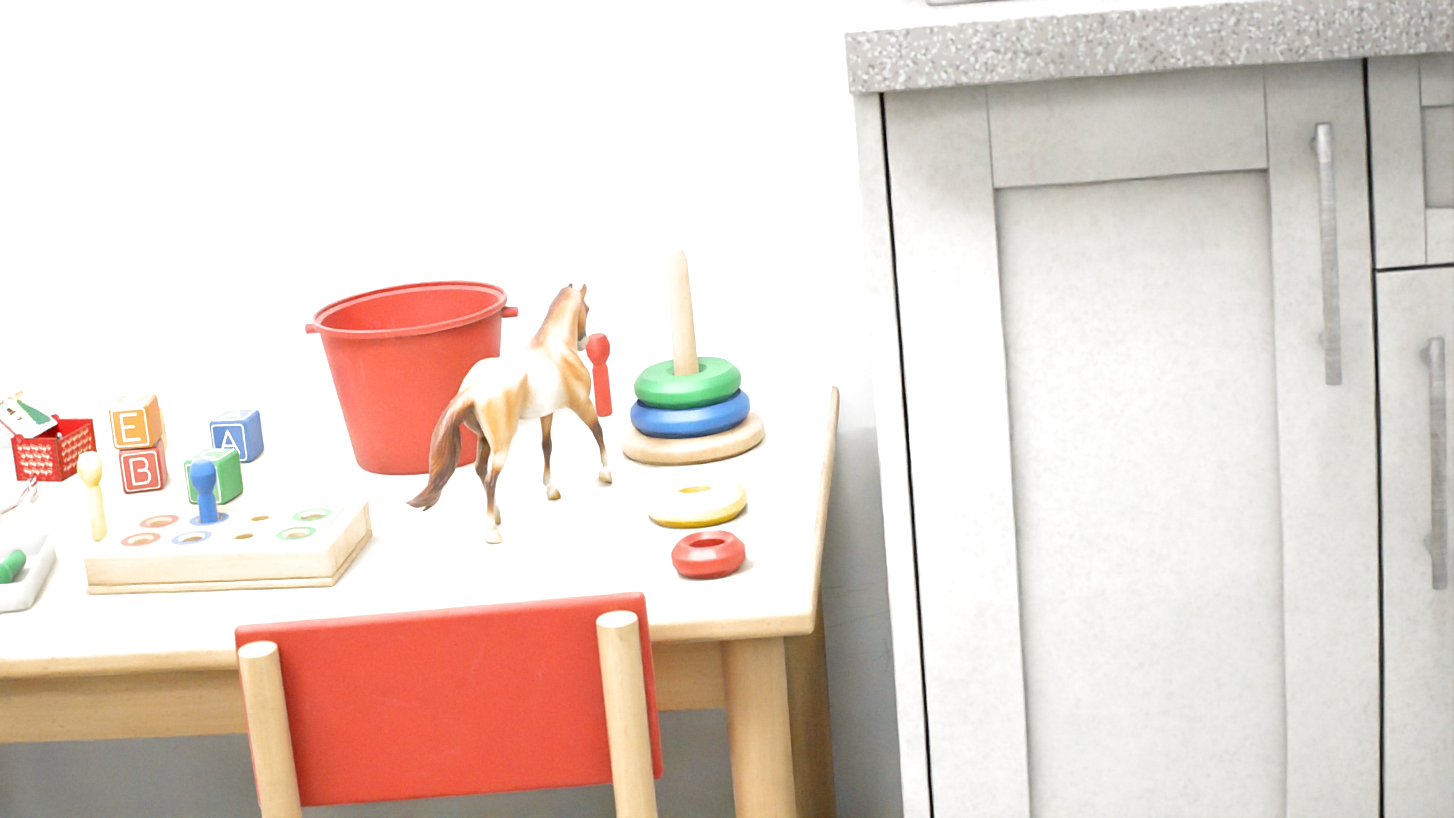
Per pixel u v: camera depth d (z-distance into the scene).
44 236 2.505
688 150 2.425
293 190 2.470
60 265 2.511
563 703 1.840
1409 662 1.859
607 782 1.854
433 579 2.024
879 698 2.534
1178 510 1.857
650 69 2.410
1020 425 1.854
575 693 1.838
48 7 2.450
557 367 2.133
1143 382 1.837
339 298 2.491
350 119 2.448
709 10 2.392
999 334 1.831
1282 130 1.777
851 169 2.414
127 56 2.454
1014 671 1.889
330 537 2.045
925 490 1.863
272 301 2.498
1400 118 1.766
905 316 1.835
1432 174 1.781
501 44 2.418
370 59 2.433
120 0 2.442
